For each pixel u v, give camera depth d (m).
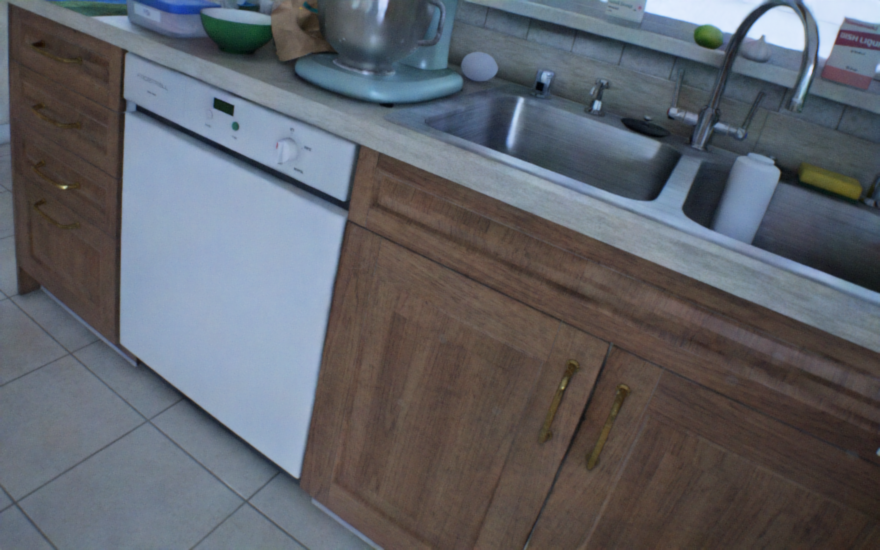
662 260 0.693
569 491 0.859
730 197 0.933
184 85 1.122
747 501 0.724
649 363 0.760
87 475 1.217
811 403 0.664
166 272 1.284
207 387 1.292
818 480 0.673
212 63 1.022
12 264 1.833
